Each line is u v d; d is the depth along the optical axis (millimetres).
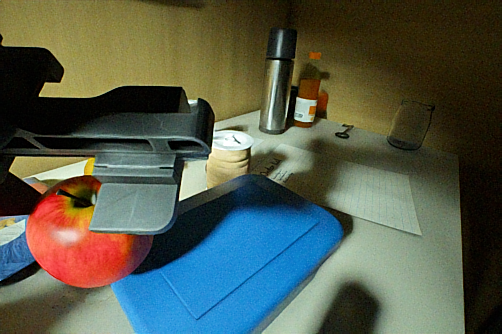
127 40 479
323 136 721
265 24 791
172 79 589
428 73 698
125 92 97
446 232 382
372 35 751
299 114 752
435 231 382
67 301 240
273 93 642
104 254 138
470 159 702
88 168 348
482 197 713
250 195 291
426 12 659
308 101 726
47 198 142
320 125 812
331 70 857
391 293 279
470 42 627
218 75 704
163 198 92
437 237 370
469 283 805
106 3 432
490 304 787
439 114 713
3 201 139
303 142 665
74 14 402
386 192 472
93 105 93
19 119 77
